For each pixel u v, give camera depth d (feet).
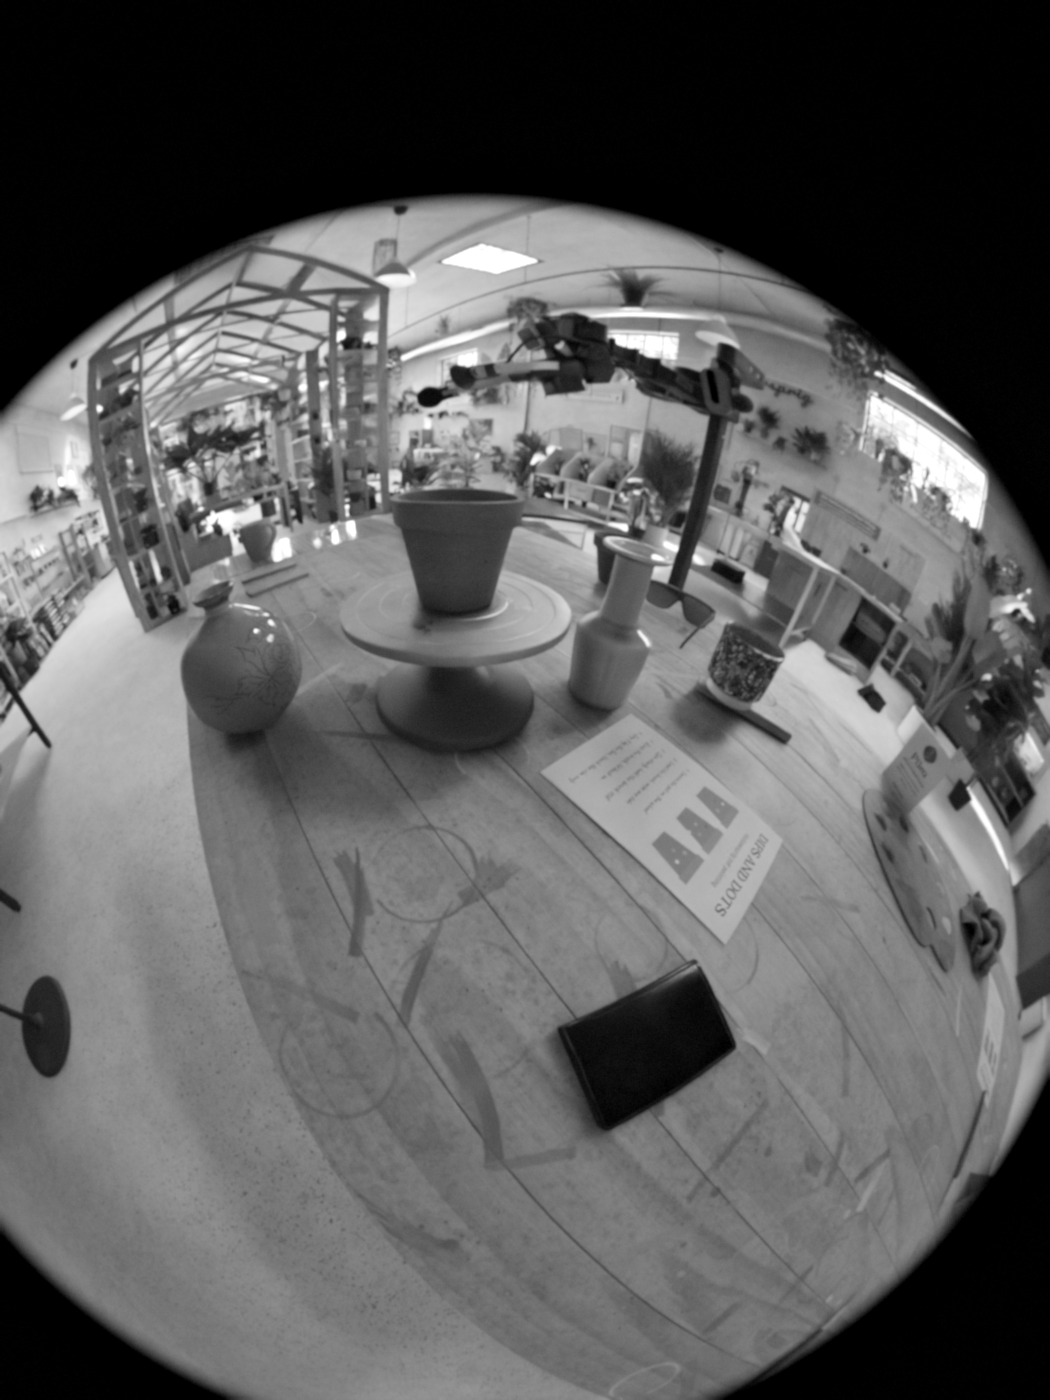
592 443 16.774
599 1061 0.631
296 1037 0.660
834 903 0.860
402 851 0.929
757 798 1.091
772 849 0.965
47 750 4.666
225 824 0.947
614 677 1.152
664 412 11.966
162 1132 1.900
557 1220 0.459
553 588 1.956
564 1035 0.665
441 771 1.081
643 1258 0.374
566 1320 0.281
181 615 7.678
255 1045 2.599
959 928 0.738
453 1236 0.437
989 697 3.216
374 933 0.806
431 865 0.910
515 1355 0.853
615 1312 0.279
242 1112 2.226
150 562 6.952
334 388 5.104
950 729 7.435
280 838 0.932
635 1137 0.559
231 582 0.841
